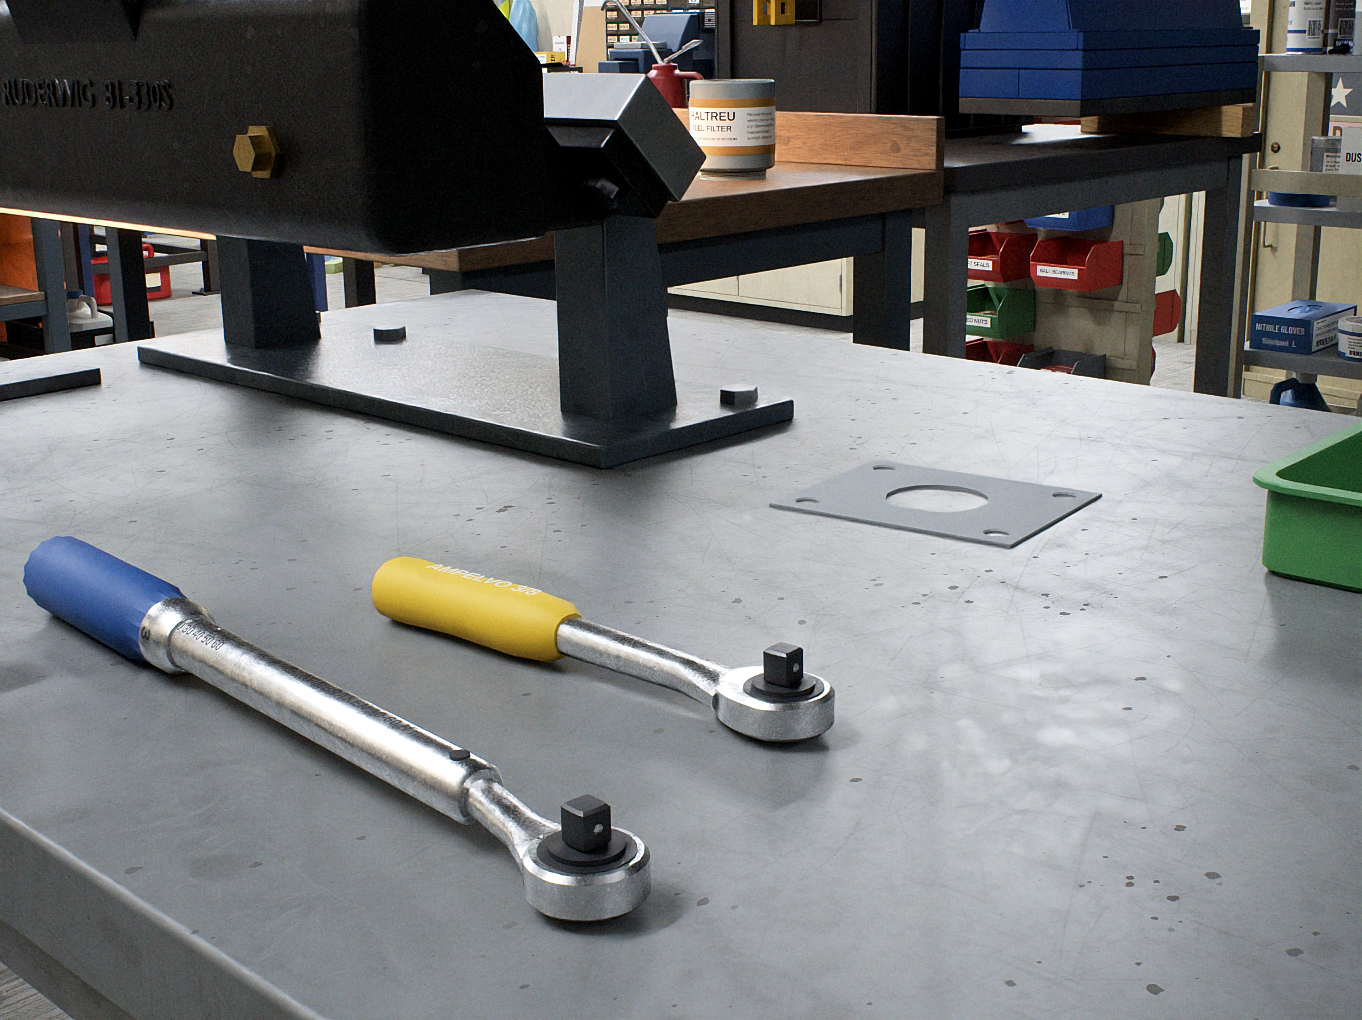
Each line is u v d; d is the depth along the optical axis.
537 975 0.406
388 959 0.413
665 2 6.911
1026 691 0.573
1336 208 3.192
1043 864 0.455
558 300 0.928
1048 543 0.734
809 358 1.145
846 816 0.485
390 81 0.720
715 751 0.530
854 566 0.707
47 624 0.652
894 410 0.989
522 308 1.367
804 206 1.814
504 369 1.062
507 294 1.440
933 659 0.603
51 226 4.341
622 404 0.924
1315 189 3.162
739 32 2.507
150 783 0.512
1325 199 3.245
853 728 0.545
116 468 0.886
